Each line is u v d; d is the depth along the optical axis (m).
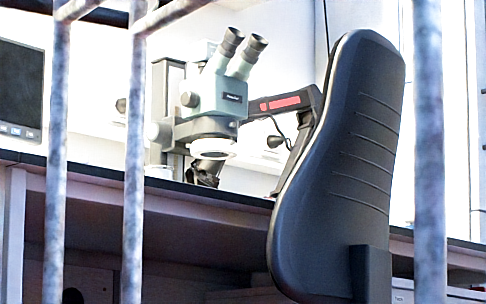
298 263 2.013
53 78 1.610
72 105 2.907
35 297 2.809
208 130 2.534
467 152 3.123
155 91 2.705
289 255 2.009
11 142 2.883
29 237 2.758
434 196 0.934
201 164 2.988
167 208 2.224
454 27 3.177
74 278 2.881
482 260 2.836
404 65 2.201
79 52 3.025
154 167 2.388
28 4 1.785
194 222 2.494
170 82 2.687
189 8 1.540
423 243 0.934
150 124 2.626
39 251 2.845
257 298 2.887
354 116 2.077
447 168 3.167
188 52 3.256
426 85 0.944
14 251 1.991
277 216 2.014
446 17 3.200
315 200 2.045
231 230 2.580
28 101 2.501
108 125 2.974
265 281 2.960
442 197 0.937
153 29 1.628
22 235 2.003
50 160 1.599
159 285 3.043
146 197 2.194
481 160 3.106
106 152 3.060
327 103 2.058
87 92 2.937
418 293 0.934
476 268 2.819
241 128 3.256
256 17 3.430
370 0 3.414
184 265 3.123
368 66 2.089
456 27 3.172
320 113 2.069
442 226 0.934
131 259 1.634
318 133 2.051
